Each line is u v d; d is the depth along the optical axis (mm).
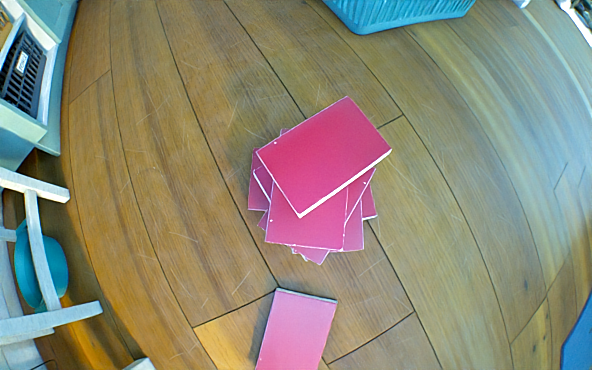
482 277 396
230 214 443
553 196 427
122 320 390
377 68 514
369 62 518
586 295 324
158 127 491
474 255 409
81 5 698
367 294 403
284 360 363
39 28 365
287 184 340
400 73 511
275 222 343
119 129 496
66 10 509
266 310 401
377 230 431
